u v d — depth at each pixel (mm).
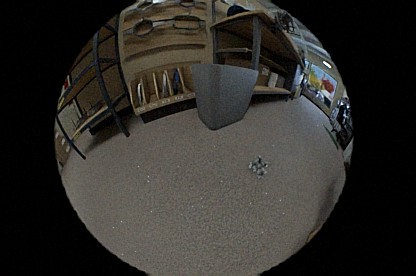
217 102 401
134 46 343
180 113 716
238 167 384
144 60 521
